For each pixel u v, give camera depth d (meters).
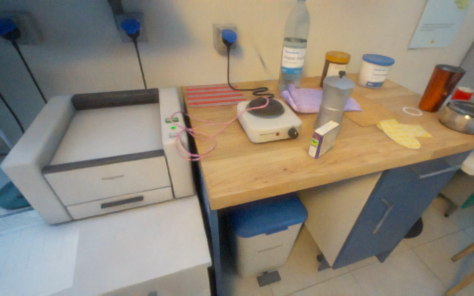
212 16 0.811
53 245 0.552
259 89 0.929
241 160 0.572
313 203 1.194
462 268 1.319
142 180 0.592
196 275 0.599
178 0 0.753
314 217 1.207
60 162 0.533
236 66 0.945
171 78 0.890
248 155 0.589
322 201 1.110
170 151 0.567
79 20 0.703
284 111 0.669
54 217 0.572
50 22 0.684
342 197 0.960
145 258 0.539
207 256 0.550
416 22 1.101
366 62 0.960
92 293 0.476
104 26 0.731
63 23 0.695
